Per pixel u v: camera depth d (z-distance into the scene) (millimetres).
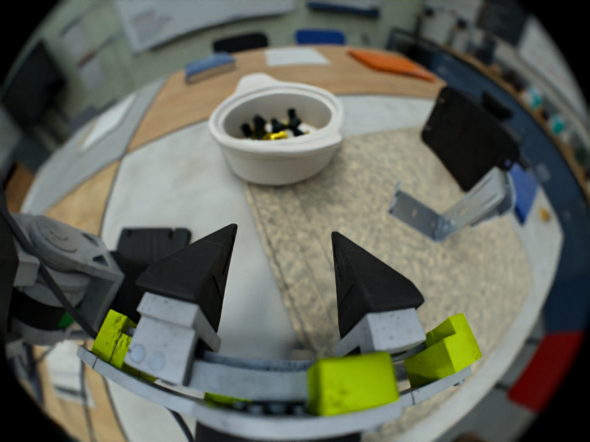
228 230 96
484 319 125
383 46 1596
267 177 192
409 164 234
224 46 760
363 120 289
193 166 246
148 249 178
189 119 314
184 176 238
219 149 260
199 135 282
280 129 242
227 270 88
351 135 267
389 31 1375
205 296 58
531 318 100
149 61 1120
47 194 277
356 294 67
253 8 1020
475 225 128
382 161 235
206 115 314
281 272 172
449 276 158
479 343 112
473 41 698
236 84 382
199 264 65
